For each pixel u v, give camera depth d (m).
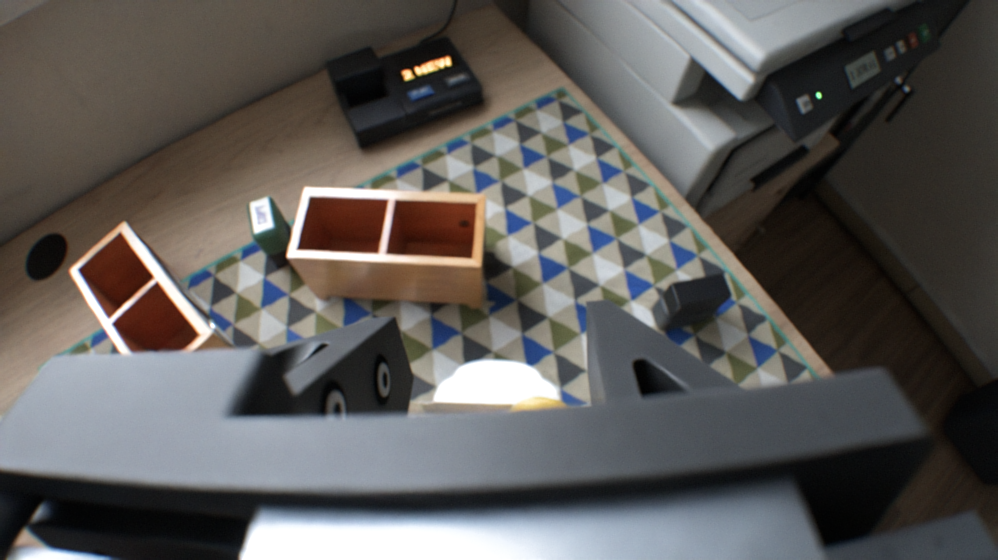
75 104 0.511
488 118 0.660
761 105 0.514
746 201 0.813
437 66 0.649
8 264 0.544
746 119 0.622
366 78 0.626
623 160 0.636
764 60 0.463
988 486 1.142
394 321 0.093
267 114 0.655
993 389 1.097
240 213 0.586
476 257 0.456
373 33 0.709
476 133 0.646
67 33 0.445
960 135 1.040
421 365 0.515
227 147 0.629
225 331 0.521
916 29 0.577
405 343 0.524
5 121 0.464
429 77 0.641
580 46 0.705
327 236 0.538
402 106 0.620
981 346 1.217
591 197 0.610
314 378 0.058
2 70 0.425
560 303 0.549
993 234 1.066
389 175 0.614
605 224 0.594
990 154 0.991
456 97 0.631
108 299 0.469
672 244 0.586
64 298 0.528
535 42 0.800
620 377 0.075
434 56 0.658
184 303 0.426
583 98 0.681
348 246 0.549
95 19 0.455
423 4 0.717
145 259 0.444
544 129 0.653
